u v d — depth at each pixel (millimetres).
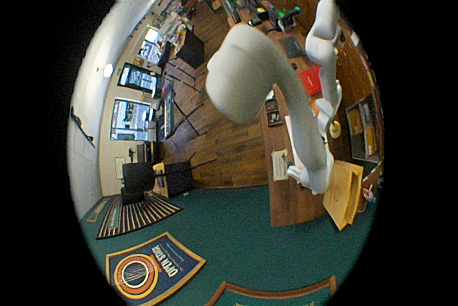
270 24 487
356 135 419
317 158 126
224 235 605
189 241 551
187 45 1568
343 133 682
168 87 3195
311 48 114
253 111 116
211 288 210
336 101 148
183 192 2020
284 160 525
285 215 502
